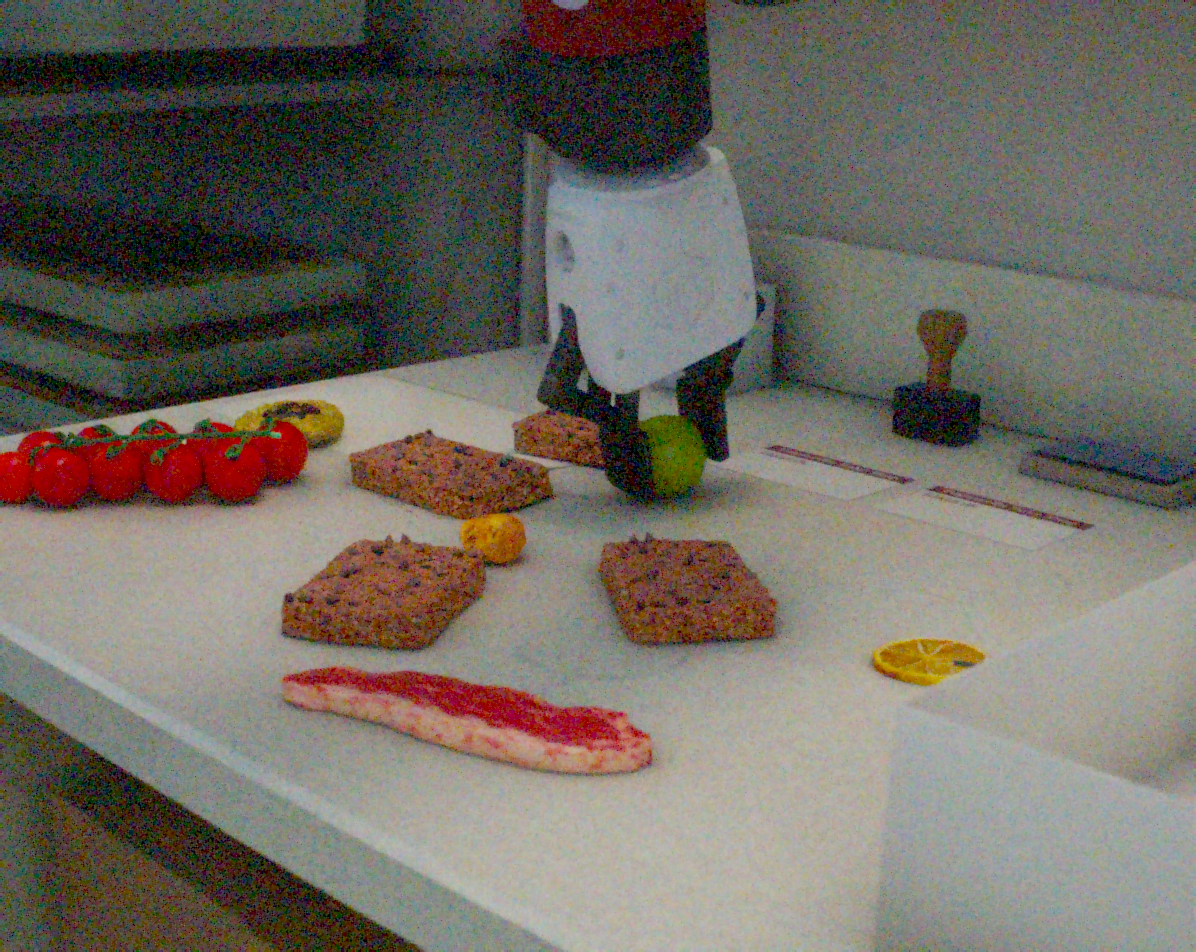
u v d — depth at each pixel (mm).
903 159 1166
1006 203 1117
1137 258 1059
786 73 1220
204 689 670
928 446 1070
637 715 662
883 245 1189
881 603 792
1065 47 1066
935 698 485
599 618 763
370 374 1215
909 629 760
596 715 636
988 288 1110
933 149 1148
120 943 988
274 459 932
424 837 561
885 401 1183
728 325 895
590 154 817
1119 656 567
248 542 848
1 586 772
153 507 898
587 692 683
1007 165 1111
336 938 878
